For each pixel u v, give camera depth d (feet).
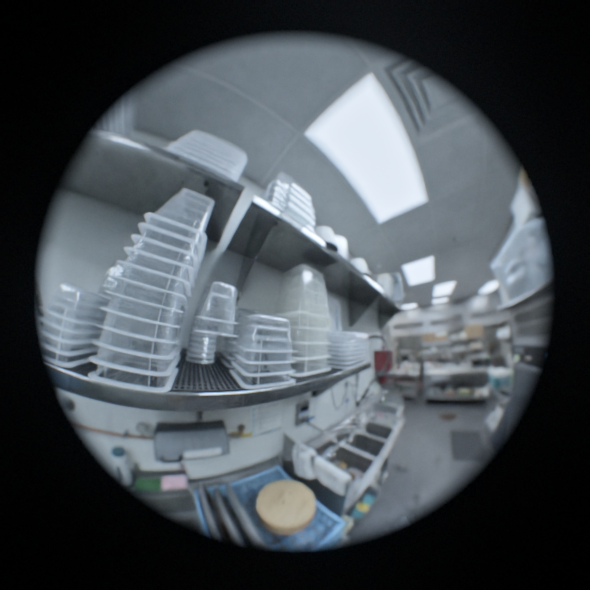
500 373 2.292
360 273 2.781
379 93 0.976
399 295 5.149
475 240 3.485
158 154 0.671
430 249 4.948
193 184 1.172
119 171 0.682
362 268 2.932
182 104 1.055
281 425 2.164
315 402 2.849
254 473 1.393
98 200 0.854
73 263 0.637
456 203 2.546
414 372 9.335
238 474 1.273
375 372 5.276
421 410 6.561
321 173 2.942
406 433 4.738
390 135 1.691
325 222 4.620
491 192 1.546
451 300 11.828
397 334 16.752
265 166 2.814
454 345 12.286
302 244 2.179
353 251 6.076
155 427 0.954
